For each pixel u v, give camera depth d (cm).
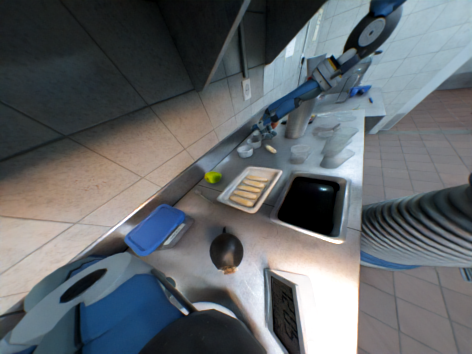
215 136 49.7
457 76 192.8
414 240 44.1
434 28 91.7
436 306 61.9
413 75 113.9
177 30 24.1
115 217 30.7
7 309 21.9
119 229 31.5
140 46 22.5
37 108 16.8
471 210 32.2
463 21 85.8
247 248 28.0
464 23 86.3
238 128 59.9
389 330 60.2
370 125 68.3
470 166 107.5
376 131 165.3
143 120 27.4
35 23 14.6
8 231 18.8
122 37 20.4
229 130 56.0
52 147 19.1
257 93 63.4
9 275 20.6
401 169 121.0
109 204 28.5
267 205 35.0
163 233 27.0
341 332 17.3
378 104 71.4
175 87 30.1
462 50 94.9
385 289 69.6
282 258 25.1
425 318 60.2
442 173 108.9
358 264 21.9
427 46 98.9
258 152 56.2
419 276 70.1
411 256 49.4
